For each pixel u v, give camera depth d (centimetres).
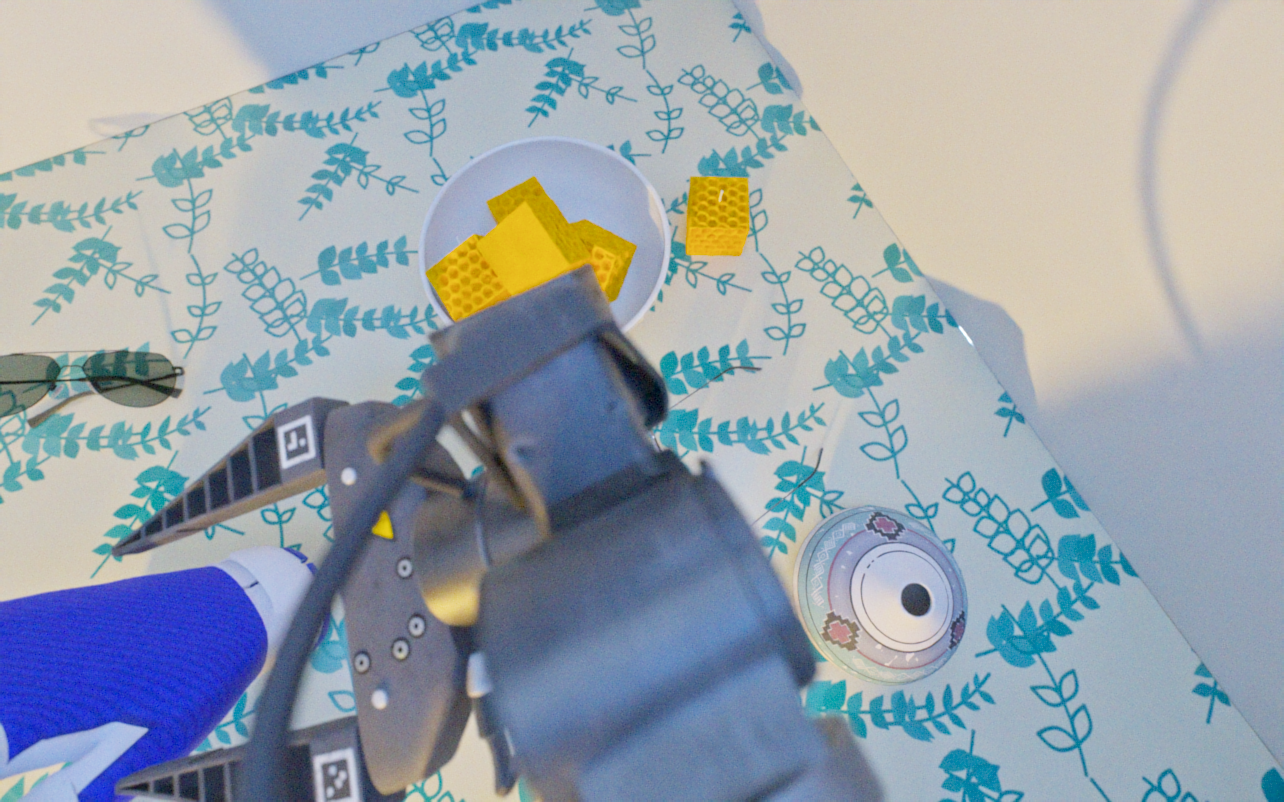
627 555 10.9
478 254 46.4
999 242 48.0
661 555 10.7
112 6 53.4
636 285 55.9
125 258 59.0
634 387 17.8
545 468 14.6
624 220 57.1
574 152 54.5
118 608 31.7
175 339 56.6
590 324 13.5
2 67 54.0
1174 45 31.5
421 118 64.1
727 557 10.4
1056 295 45.2
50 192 61.1
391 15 65.0
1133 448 45.1
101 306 57.6
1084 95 36.7
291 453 23.9
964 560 51.0
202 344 56.5
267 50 62.3
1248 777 46.6
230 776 22.6
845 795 9.3
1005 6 38.9
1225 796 46.2
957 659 48.7
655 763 9.6
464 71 65.9
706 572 10.4
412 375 55.7
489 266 46.9
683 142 63.3
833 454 53.6
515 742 9.5
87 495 52.4
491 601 11.0
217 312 57.4
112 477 52.8
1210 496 41.2
